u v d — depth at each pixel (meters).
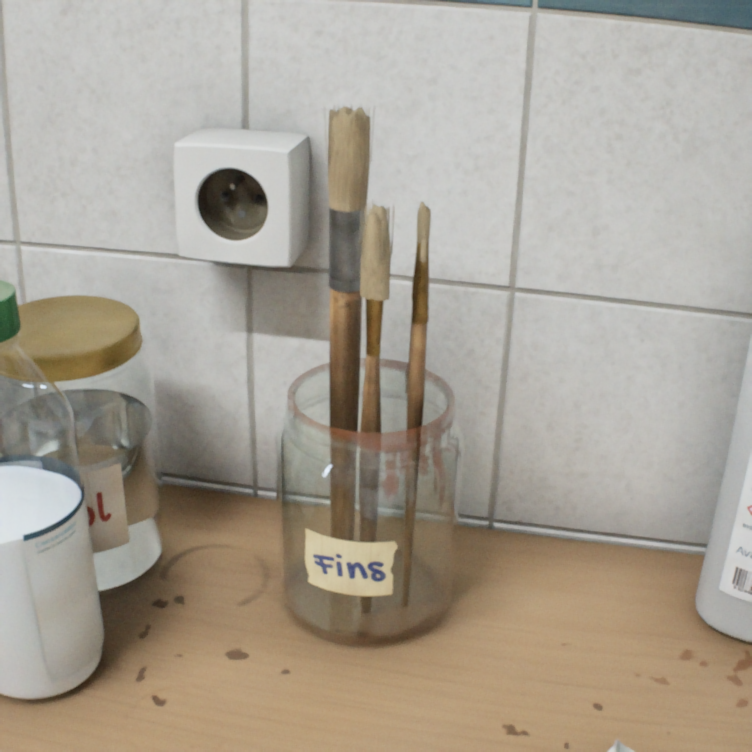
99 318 0.527
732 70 0.480
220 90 0.536
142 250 0.586
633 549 0.603
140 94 0.545
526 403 0.581
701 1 0.469
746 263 0.521
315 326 0.586
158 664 0.500
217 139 0.521
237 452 0.634
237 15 0.517
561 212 0.530
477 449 0.600
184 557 0.582
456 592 0.563
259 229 0.540
